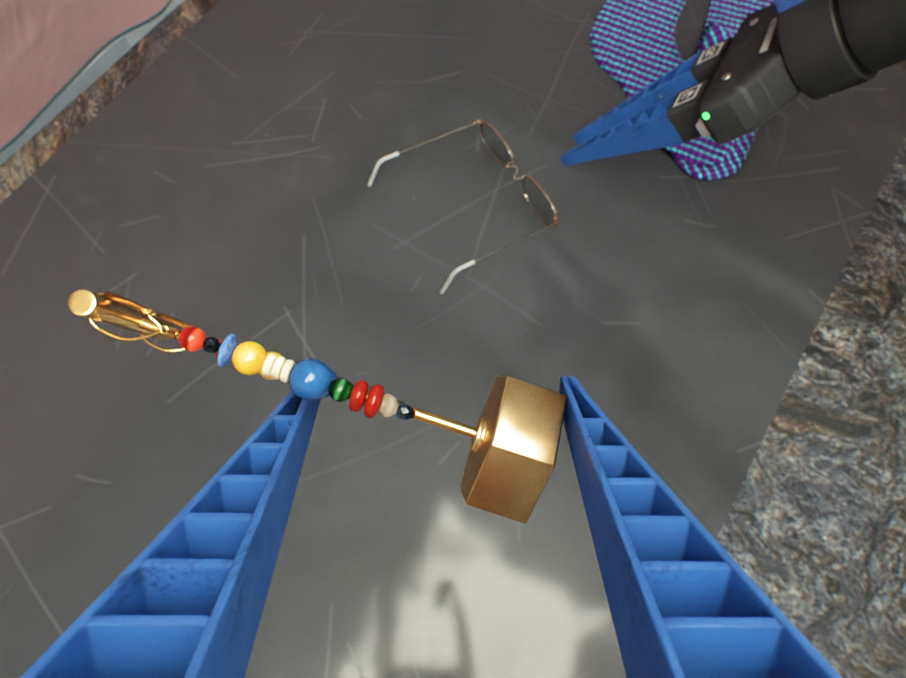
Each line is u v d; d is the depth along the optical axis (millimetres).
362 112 665
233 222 613
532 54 702
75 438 535
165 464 530
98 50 677
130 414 543
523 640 493
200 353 565
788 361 584
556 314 592
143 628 112
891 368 587
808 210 643
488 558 513
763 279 613
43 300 577
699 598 129
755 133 673
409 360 570
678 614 130
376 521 520
